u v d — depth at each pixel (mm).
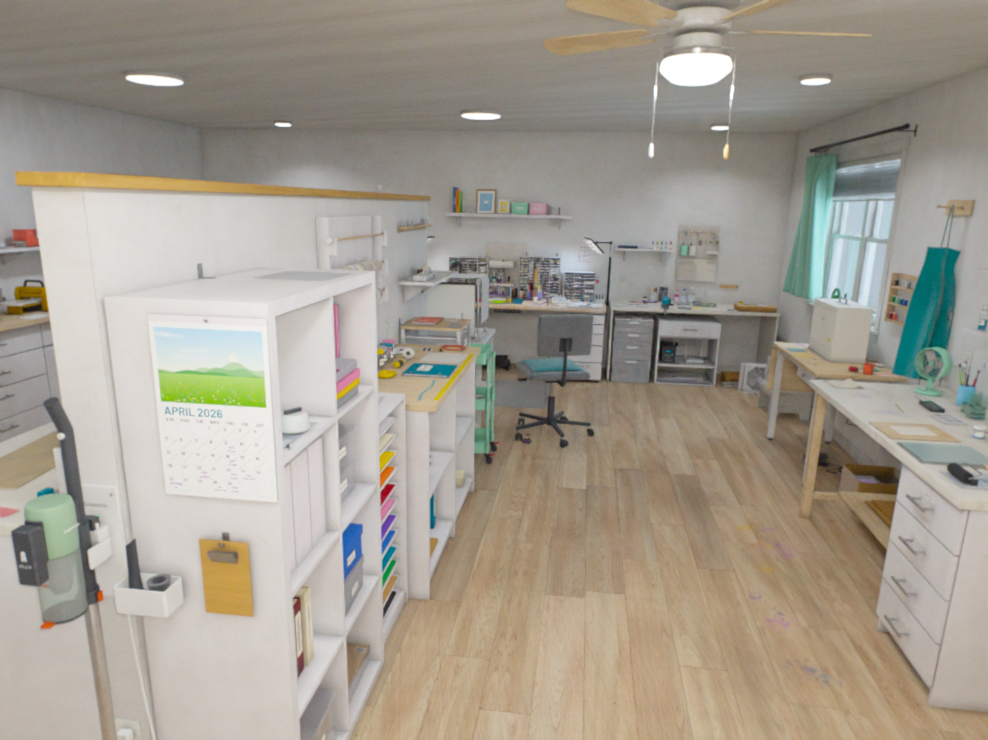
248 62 3761
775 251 6869
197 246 1897
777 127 6163
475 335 5029
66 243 1492
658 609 2965
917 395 3436
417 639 2725
